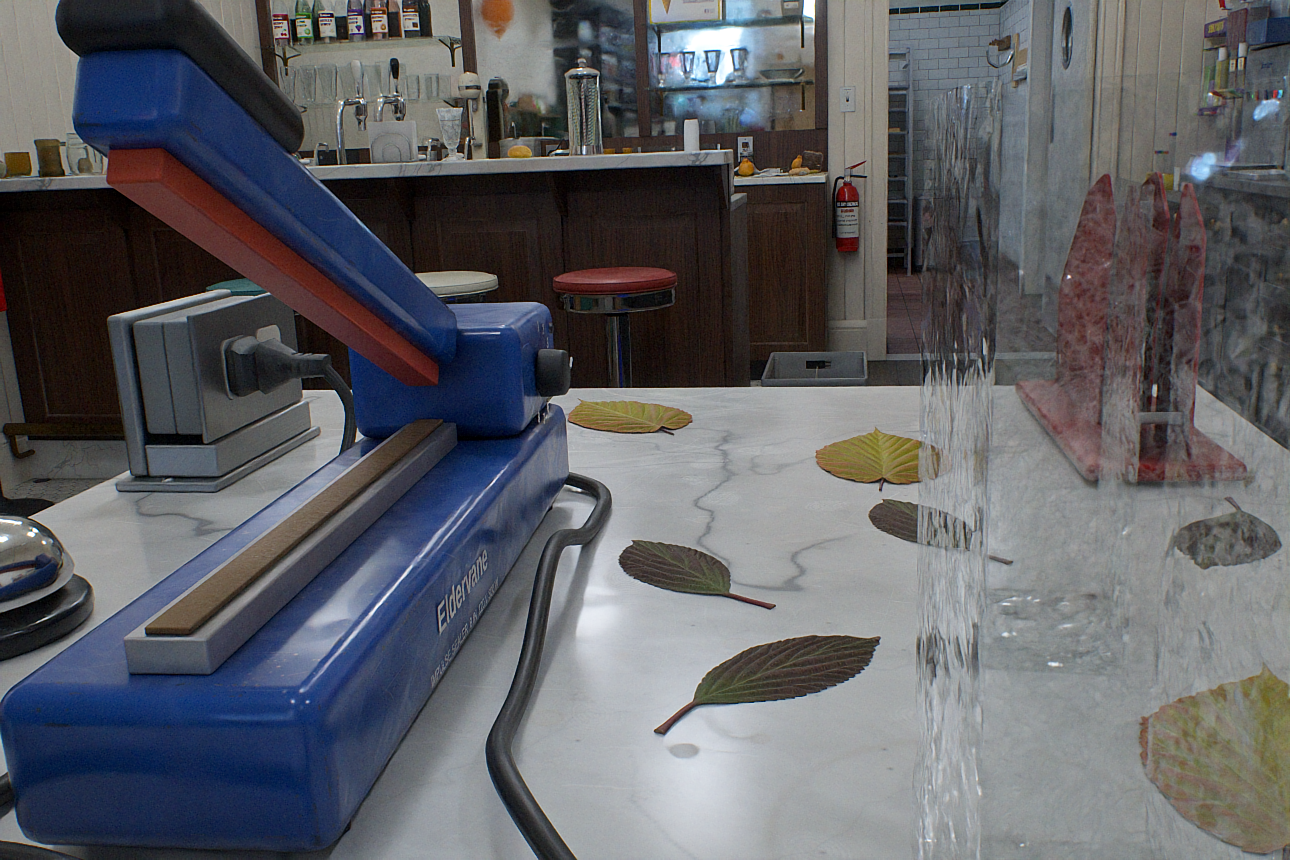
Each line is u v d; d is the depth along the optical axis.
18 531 0.450
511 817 0.289
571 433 0.737
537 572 0.435
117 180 0.280
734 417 0.761
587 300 3.249
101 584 0.506
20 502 3.862
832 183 5.729
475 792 0.330
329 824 0.289
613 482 0.626
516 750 0.352
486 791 0.330
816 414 0.760
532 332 0.534
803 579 0.478
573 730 0.363
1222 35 5.167
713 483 0.617
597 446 0.702
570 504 0.591
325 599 0.340
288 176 0.334
